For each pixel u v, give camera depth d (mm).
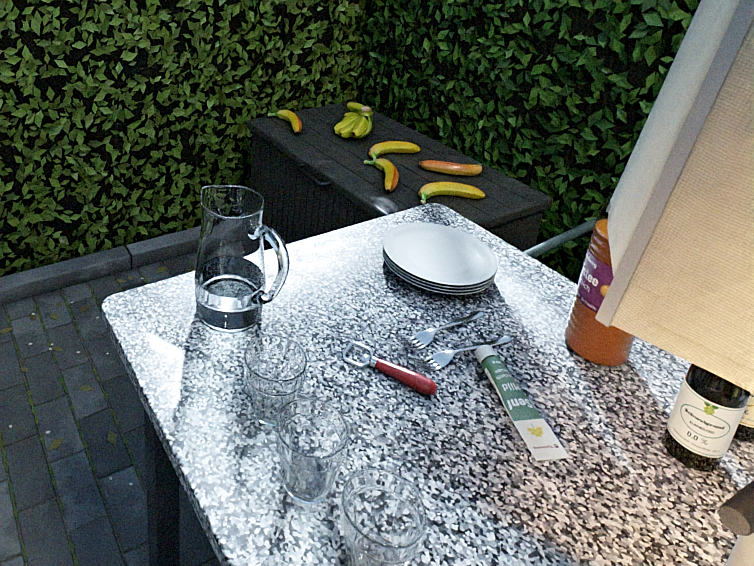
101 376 1862
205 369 904
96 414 1731
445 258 1130
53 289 2245
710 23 433
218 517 696
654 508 711
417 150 2042
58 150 2192
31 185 2184
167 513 1146
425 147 2098
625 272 449
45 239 2280
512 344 958
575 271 1923
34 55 2050
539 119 1954
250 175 2640
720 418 723
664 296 423
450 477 745
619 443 792
